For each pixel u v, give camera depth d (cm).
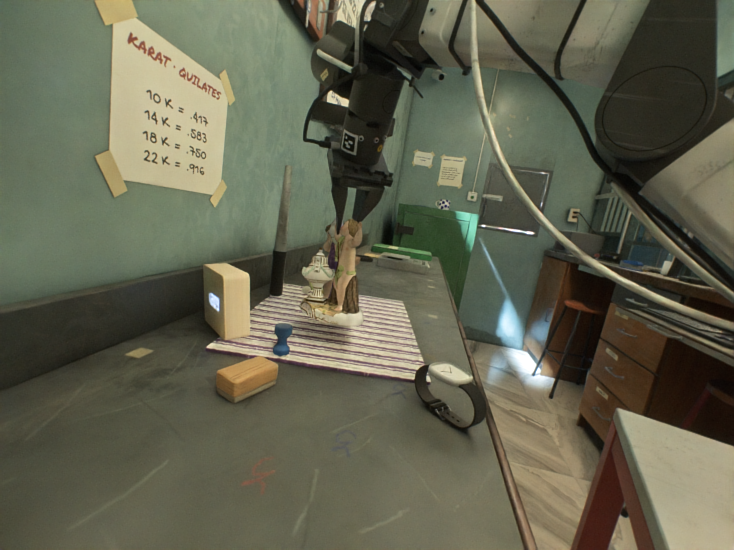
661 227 28.9
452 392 40.0
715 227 22.7
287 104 73.2
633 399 160.8
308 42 77.8
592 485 41.8
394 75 37.8
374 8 35.3
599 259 270.2
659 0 22.0
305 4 67.6
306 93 81.8
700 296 133.2
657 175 23.6
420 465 27.3
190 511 20.5
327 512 21.8
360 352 46.2
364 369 41.4
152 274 44.5
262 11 58.0
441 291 98.3
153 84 39.3
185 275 48.2
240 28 53.1
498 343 332.5
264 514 21.0
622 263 198.1
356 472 25.5
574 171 296.6
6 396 27.8
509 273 320.1
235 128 56.5
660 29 22.1
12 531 17.9
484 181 311.1
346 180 42.2
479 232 319.1
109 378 32.4
